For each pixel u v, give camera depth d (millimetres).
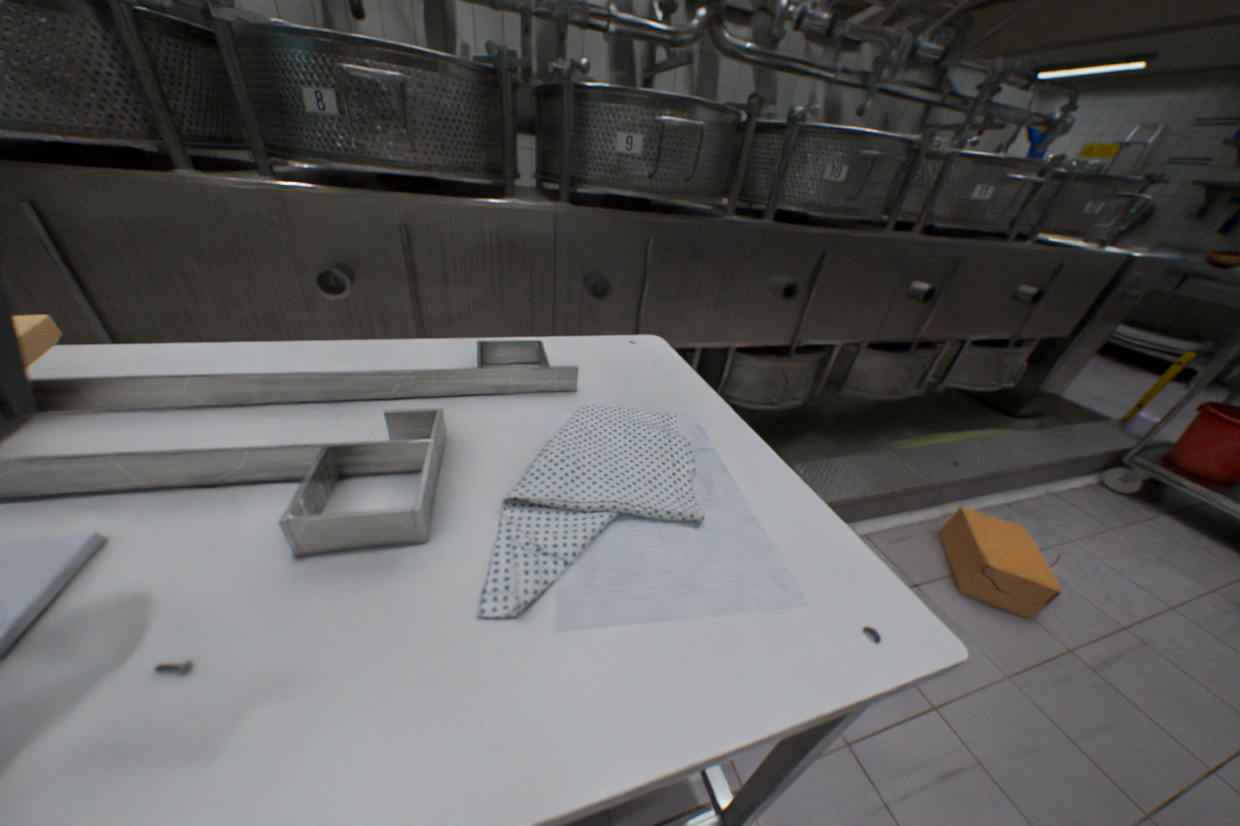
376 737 235
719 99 2143
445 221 1052
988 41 3881
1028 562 1336
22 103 727
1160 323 3933
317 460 364
